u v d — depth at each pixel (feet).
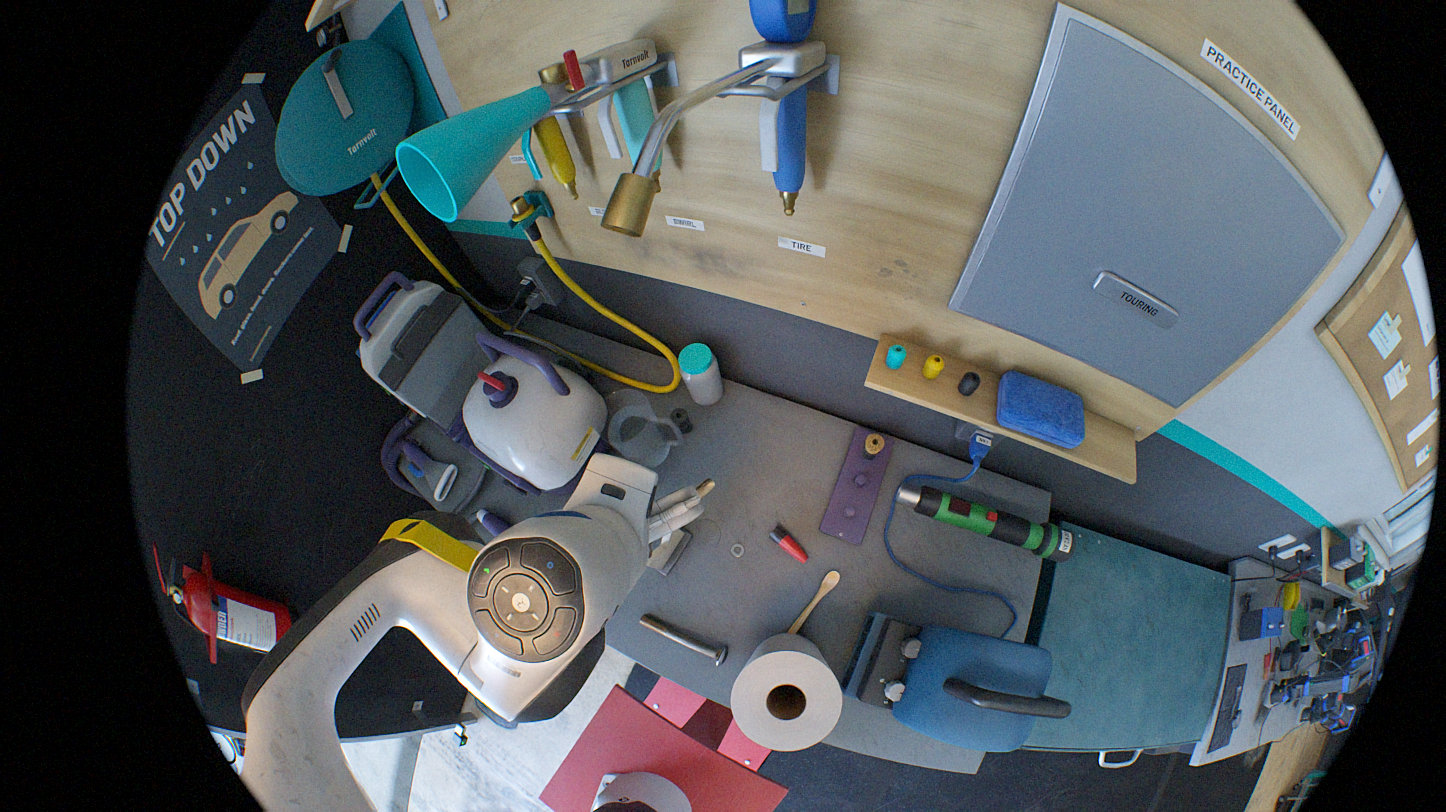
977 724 1.056
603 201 1.570
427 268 2.370
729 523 2.221
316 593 1.549
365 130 0.904
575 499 0.978
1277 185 0.305
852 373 2.140
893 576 2.047
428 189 0.570
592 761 1.421
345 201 1.360
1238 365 0.815
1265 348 0.713
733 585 2.047
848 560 2.103
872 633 1.673
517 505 2.256
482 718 3.483
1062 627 1.840
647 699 3.894
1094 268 0.909
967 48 0.613
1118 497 2.001
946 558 2.080
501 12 0.701
